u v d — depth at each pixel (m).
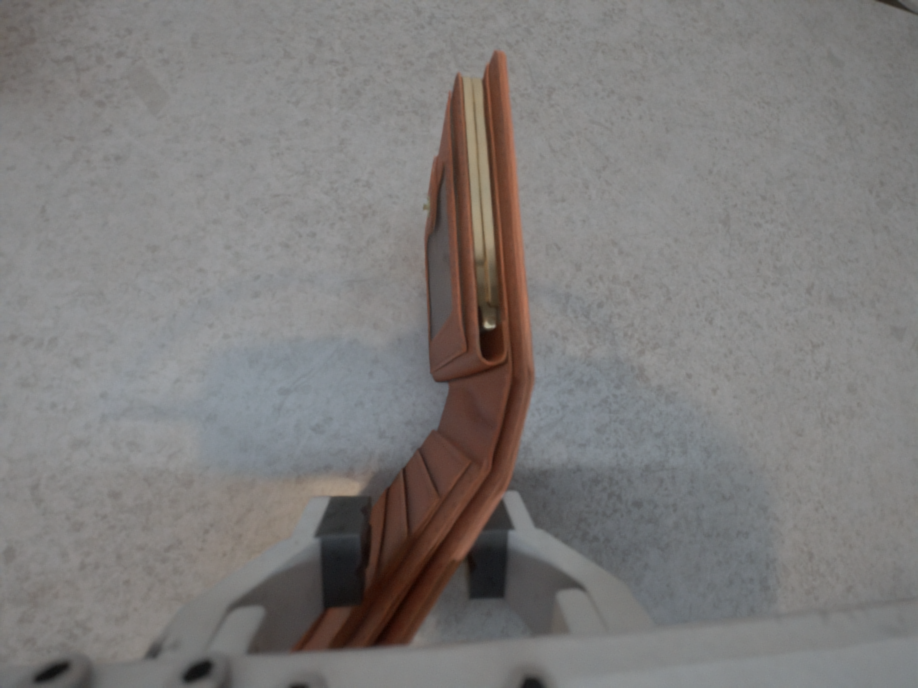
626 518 0.189
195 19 0.192
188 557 0.152
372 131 0.199
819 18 0.284
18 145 0.166
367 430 0.174
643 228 0.220
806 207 0.247
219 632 0.050
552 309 0.201
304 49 0.200
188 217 0.175
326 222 0.186
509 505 0.085
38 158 0.167
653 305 0.212
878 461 0.224
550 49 0.230
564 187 0.215
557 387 0.194
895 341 0.242
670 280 0.217
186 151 0.180
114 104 0.177
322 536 0.073
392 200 0.194
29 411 0.151
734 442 0.207
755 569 0.197
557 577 0.066
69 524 0.147
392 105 0.204
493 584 0.079
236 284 0.174
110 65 0.180
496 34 0.224
